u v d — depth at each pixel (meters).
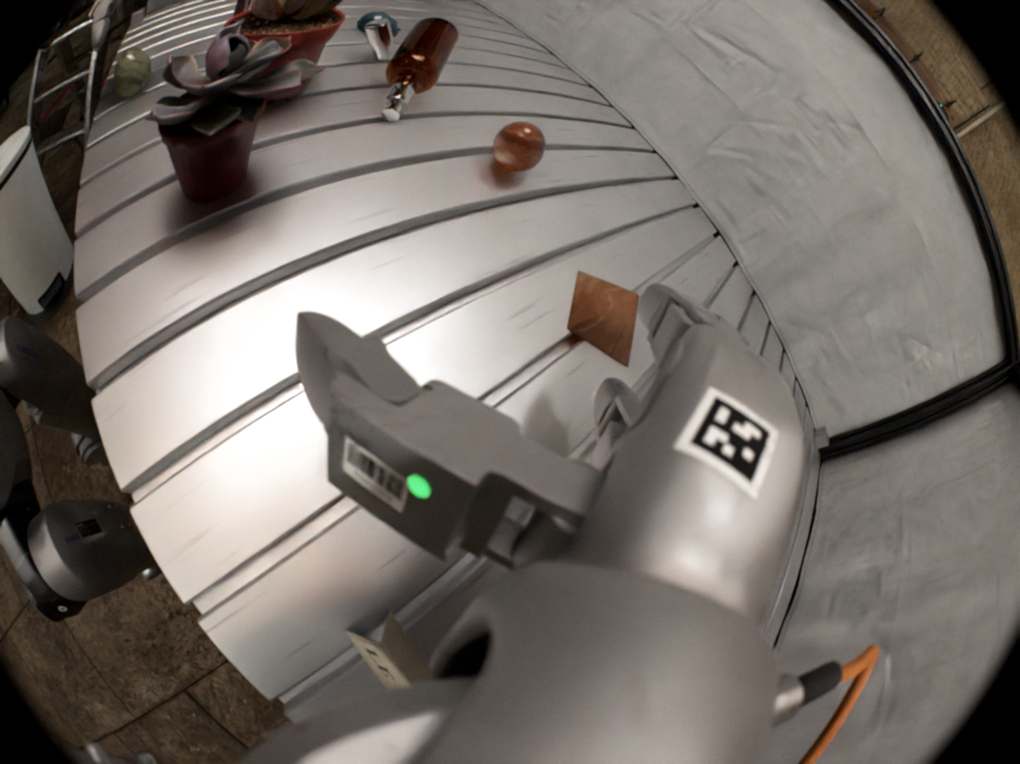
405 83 0.235
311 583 0.136
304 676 0.115
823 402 0.520
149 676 0.360
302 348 0.092
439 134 0.270
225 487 0.130
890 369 0.382
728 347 0.075
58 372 0.183
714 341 0.076
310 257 0.187
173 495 0.114
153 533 0.102
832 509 0.423
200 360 0.139
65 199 0.465
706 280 0.424
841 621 0.239
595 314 0.257
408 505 0.069
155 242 0.134
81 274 0.099
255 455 0.142
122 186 0.120
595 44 0.469
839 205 0.348
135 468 0.106
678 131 0.488
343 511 0.166
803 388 0.547
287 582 0.130
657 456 0.054
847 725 0.101
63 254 0.435
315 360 0.084
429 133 0.265
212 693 0.459
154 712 0.296
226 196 0.165
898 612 0.163
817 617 0.279
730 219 0.517
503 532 0.080
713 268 0.455
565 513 0.061
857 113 0.231
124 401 0.110
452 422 0.071
